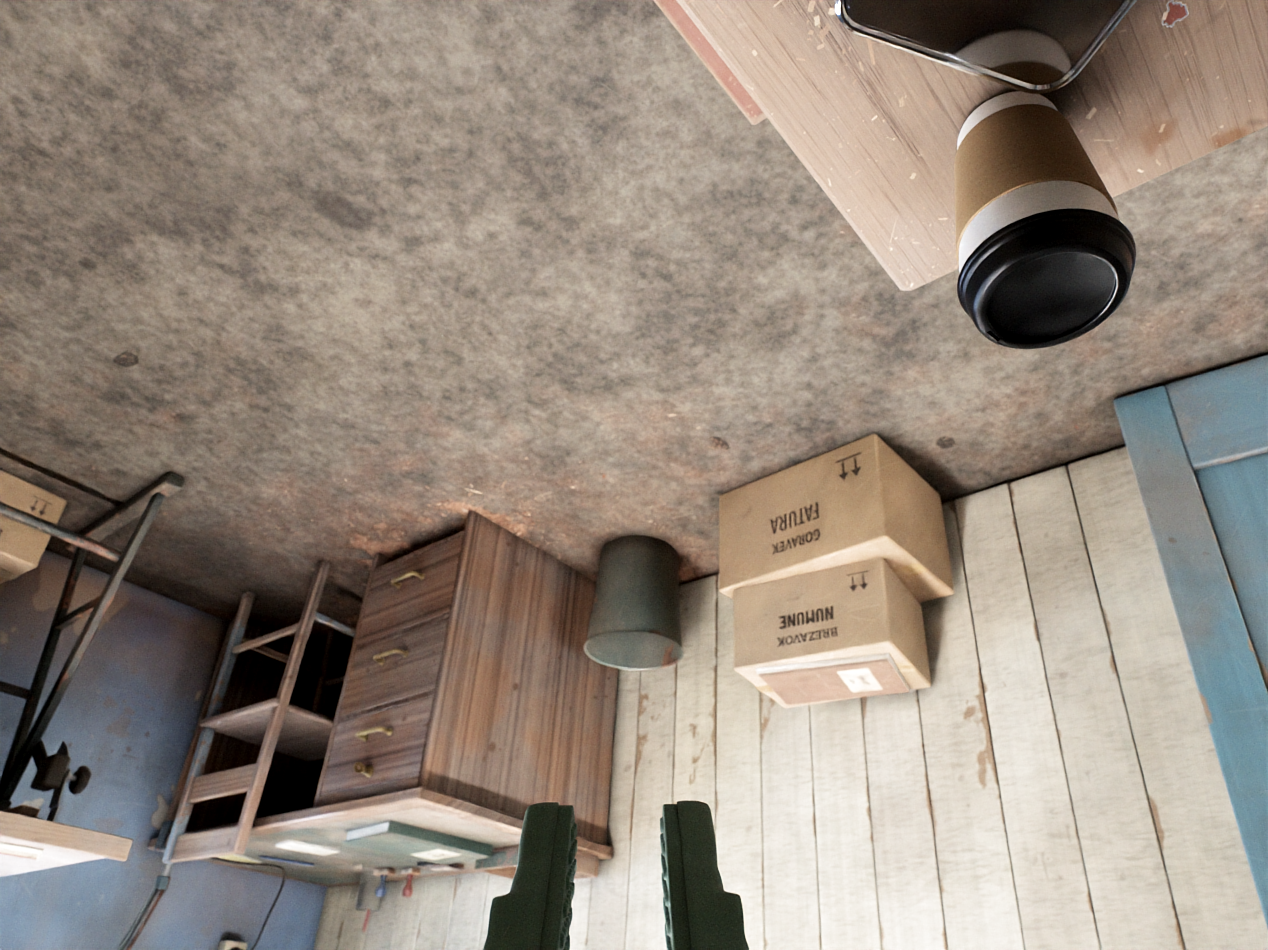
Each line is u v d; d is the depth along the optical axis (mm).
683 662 2547
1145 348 1751
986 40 347
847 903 1934
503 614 2387
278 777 3063
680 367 1885
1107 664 1812
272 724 2461
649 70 1334
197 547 2712
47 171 1562
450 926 2670
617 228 1586
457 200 1557
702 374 1900
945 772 1925
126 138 1494
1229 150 1382
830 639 1914
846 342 1791
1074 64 353
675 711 2489
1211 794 1600
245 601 2926
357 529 2555
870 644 1858
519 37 1304
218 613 3117
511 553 2484
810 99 410
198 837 2447
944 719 1979
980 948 1728
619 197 1530
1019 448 2043
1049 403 1906
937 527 2126
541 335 1830
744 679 2382
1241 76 388
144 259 1723
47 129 1489
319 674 3058
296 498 2434
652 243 1610
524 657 2397
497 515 2441
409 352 1901
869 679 1973
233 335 1891
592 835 2385
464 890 2701
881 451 2017
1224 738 1469
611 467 2212
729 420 2025
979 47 349
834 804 2056
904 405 1942
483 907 2619
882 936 1855
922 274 493
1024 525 2064
